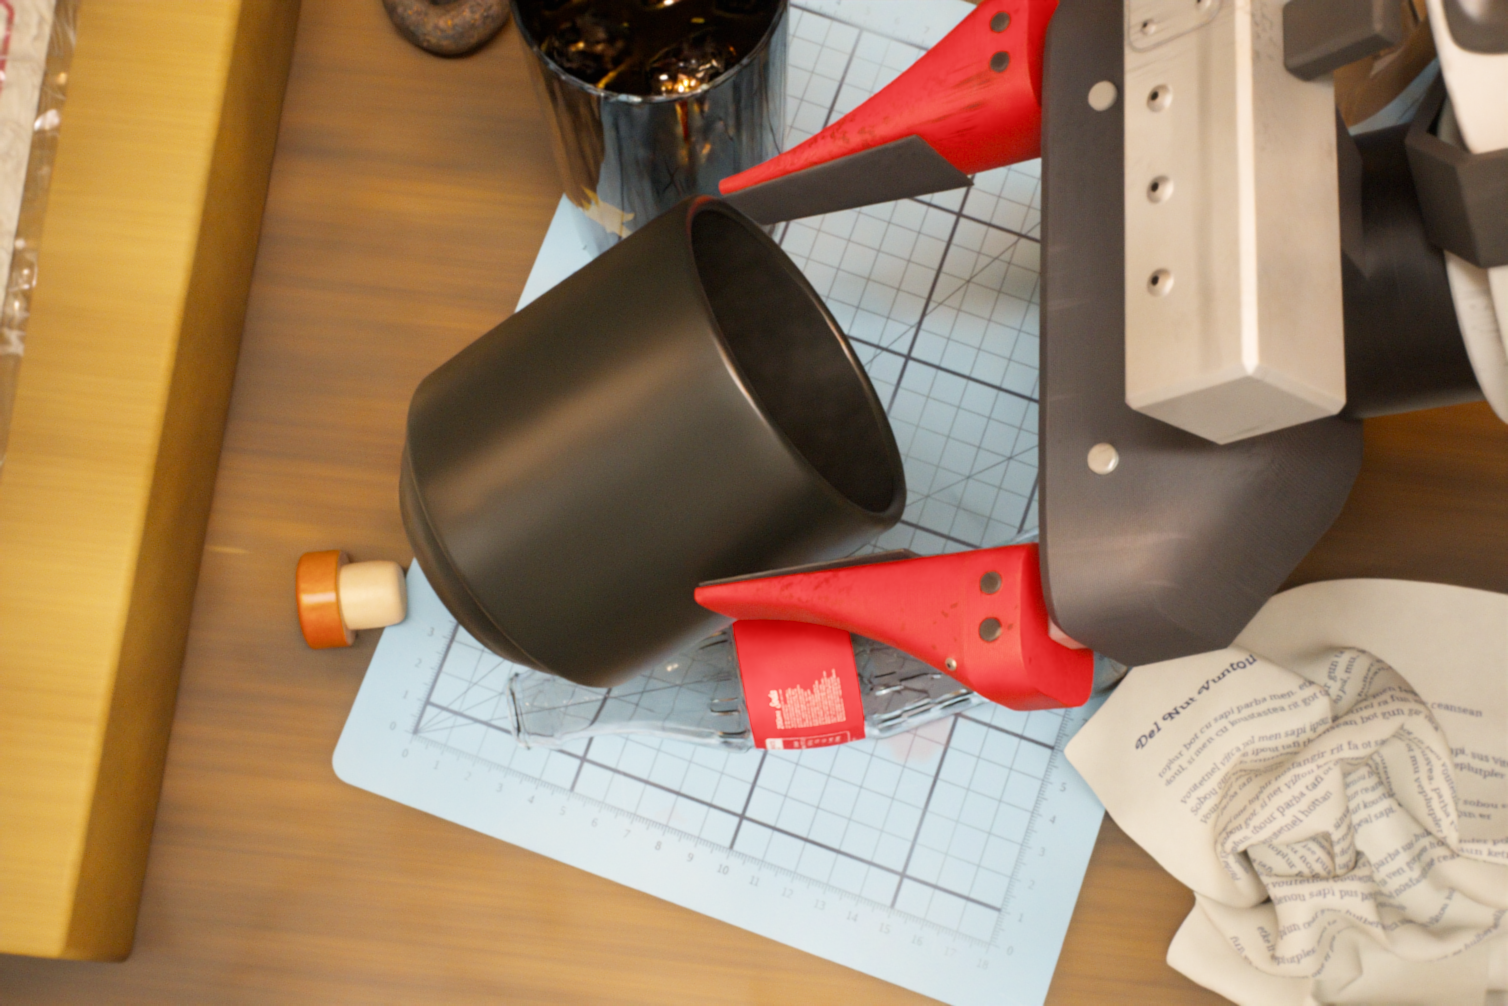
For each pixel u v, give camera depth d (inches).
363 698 24.22
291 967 23.61
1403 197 13.76
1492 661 24.22
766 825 23.90
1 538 22.33
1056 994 23.58
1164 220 12.66
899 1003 23.55
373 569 23.82
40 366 22.79
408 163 25.96
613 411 16.56
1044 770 24.06
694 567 16.98
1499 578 24.76
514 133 26.06
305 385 25.26
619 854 23.81
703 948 23.68
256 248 25.55
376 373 25.30
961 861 23.81
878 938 23.60
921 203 25.73
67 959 23.62
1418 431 25.19
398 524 24.85
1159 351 12.45
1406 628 24.41
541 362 17.00
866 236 25.63
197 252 23.32
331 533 24.82
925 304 25.42
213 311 24.12
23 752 21.78
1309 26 12.61
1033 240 25.62
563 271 25.50
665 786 24.00
